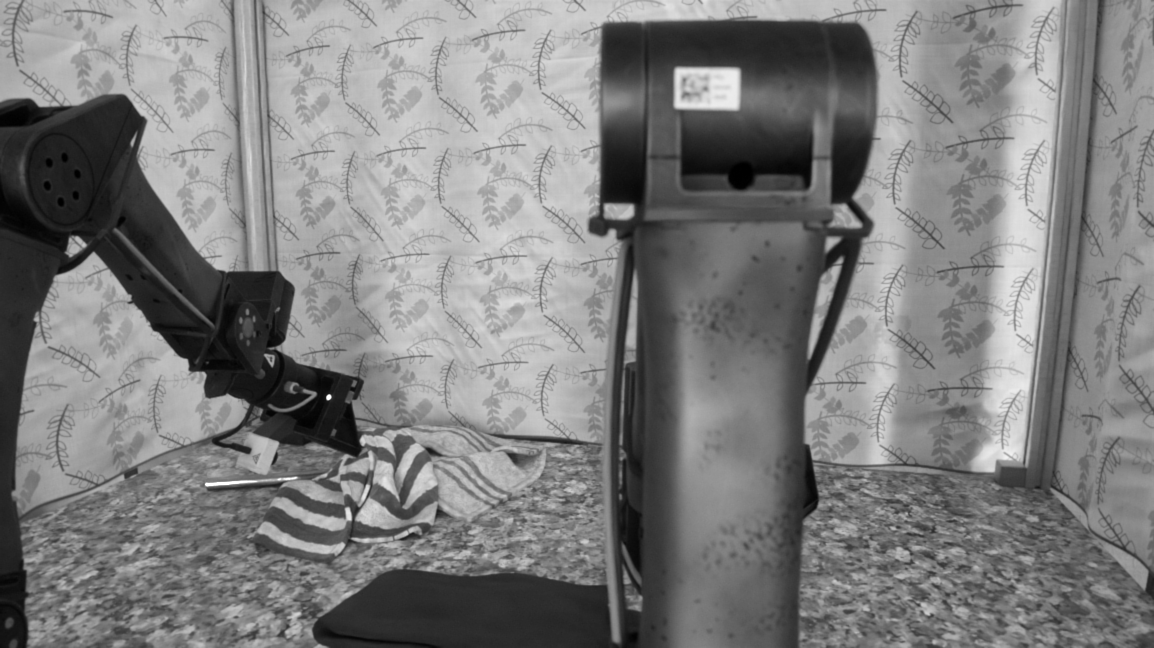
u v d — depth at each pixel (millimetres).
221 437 712
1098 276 793
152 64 940
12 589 393
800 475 235
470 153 1032
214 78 1039
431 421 1132
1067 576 662
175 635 574
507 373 1075
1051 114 847
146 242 525
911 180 900
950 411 928
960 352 913
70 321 838
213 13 1028
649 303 235
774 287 225
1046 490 869
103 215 491
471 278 1062
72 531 757
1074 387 837
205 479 913
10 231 391
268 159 1110
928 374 935
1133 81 721
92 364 871
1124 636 563
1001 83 848
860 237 241
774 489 231
